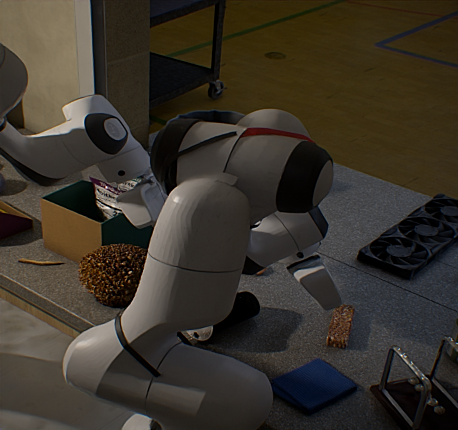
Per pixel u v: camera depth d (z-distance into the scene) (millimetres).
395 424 1437
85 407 1449
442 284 1790
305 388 1483
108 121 1448
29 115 2296
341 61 5204
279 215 1400
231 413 1003
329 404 1467
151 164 1062
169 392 1017
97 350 1047
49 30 2071
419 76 5043
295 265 1568
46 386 1488
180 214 967
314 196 1017
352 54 5316
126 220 1737
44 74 2168
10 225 1848
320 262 1554
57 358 1550
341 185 2141
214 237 964
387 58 5280
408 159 4104
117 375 1034
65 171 1459
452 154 4172
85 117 1429
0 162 2159
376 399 1484
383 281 1788
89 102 1494
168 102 4556
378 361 1569
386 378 1457
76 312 1649
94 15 1946
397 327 1658
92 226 1696
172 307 988
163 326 999
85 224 1706
